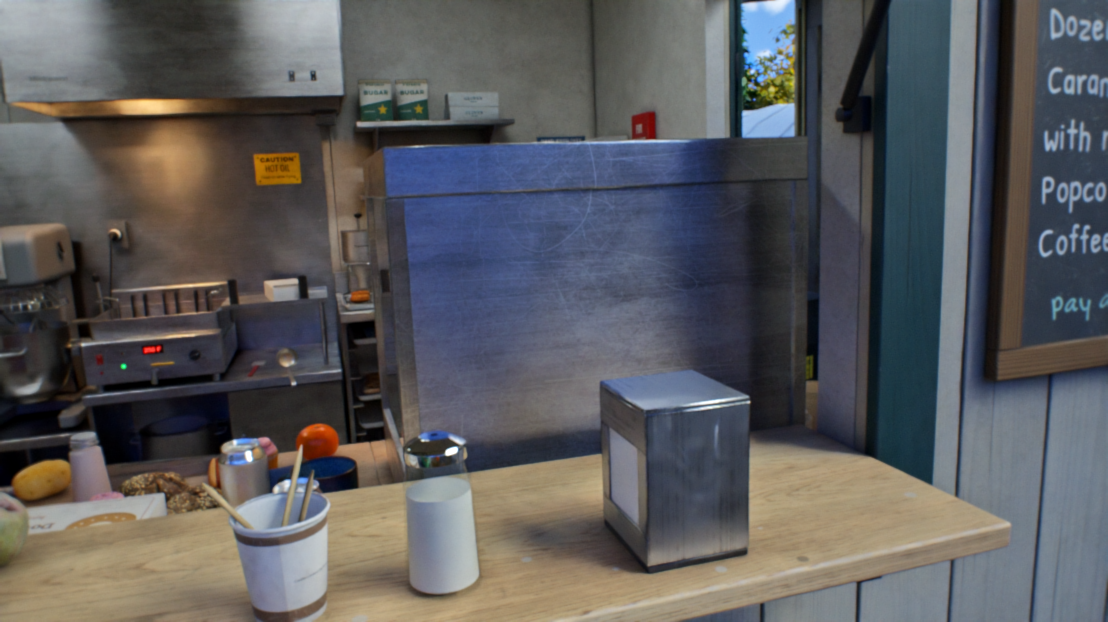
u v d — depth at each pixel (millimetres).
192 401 3595
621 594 643
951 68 899
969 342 969
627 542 716
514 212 965
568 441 1033
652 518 666
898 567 702
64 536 797
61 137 3309
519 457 1017
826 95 956
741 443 680
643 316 1037
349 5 3565
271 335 3687
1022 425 1017
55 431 2941
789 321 1103
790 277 1093
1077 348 995
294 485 655
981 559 1033
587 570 686
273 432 3130
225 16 2840
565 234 988
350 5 3567
